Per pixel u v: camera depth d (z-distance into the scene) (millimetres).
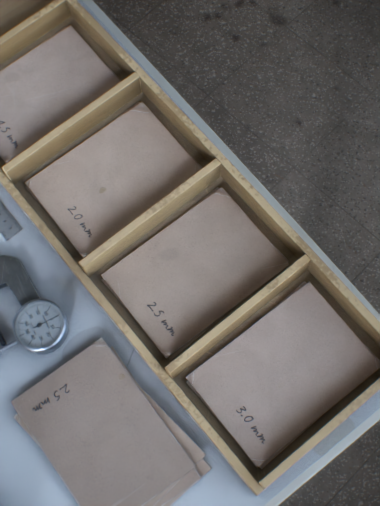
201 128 842
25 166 803
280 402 730
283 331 752
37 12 847
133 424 732
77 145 828
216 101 1715
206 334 726
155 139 824
